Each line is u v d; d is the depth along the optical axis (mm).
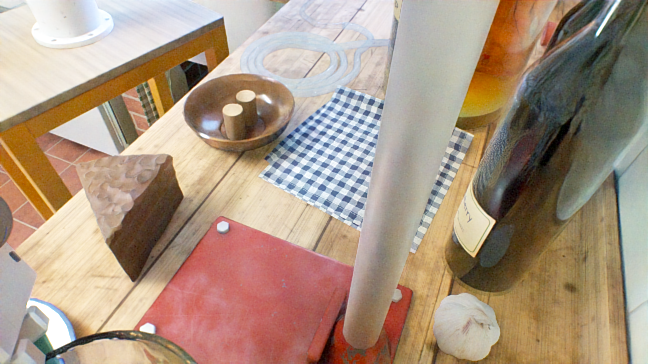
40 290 357
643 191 347
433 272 380
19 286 166
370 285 215
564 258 394
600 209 383
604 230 363
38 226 1481
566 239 409
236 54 620
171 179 393
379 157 155
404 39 118
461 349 305
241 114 463
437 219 421
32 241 390
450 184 452
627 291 320
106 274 369
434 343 336
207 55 794
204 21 730
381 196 165
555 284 375
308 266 364
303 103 544
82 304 349
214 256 368
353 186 442
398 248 187
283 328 326
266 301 341
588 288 354
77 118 1487
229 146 441
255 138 435
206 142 451
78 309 346
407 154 142
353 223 413
